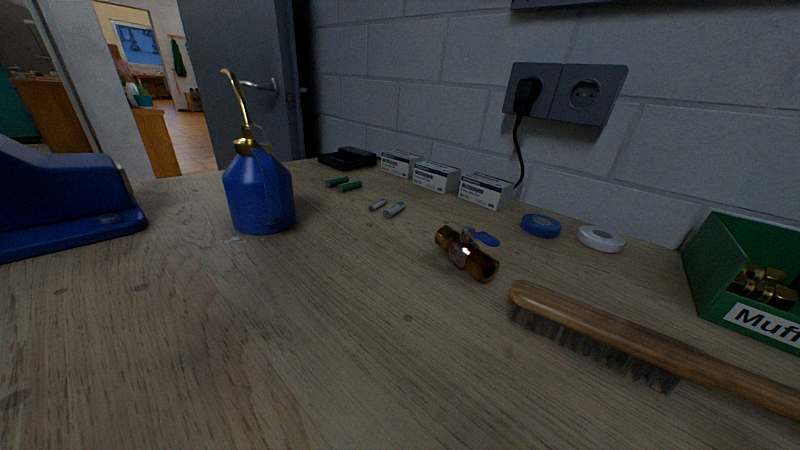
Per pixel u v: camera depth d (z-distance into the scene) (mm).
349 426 157
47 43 1989
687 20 343
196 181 473
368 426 158
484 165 585
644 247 403
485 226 417
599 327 200
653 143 398
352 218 400
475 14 506
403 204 436
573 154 470
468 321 239
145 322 207
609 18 389
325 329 217
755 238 336
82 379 166
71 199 293
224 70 328
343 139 881
